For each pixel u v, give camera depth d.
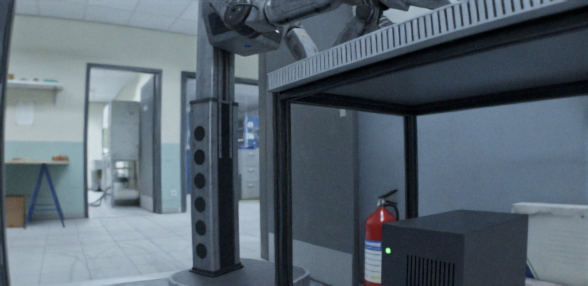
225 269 1.330
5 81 1.627
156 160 5.008
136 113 5.924
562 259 0.991
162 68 5.053
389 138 1.789
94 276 2.001
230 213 1.370
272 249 2.351
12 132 3.947
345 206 1.783
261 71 2.542
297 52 1.387
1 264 1.540
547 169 1.149
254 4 0.852
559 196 1.110
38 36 4.113
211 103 1.297
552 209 1.028
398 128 1.741
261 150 2.536
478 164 1.387
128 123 5.847
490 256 0.689
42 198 4.132
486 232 0.677
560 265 0.995
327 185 1.899
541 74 0.733
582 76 0.722
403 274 0.740
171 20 4.699
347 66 0.670
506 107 1.282
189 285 1.168
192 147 1.339
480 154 1.379
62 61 4.292
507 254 0.740
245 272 1.333
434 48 0.553
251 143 9.643
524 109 1.221
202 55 1.340
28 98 4.058
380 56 0.603
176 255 2.609
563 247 0.991
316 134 1.977
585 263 0.926
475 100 1.021
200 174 1.313
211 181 1.289
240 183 7.083
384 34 0.581
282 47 2.259
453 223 0.751
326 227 1.903
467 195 1.427
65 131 4.315
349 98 1.053
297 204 2.122
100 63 4.561
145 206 5.500
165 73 5.077
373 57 0.610
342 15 1.792
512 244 0.756
